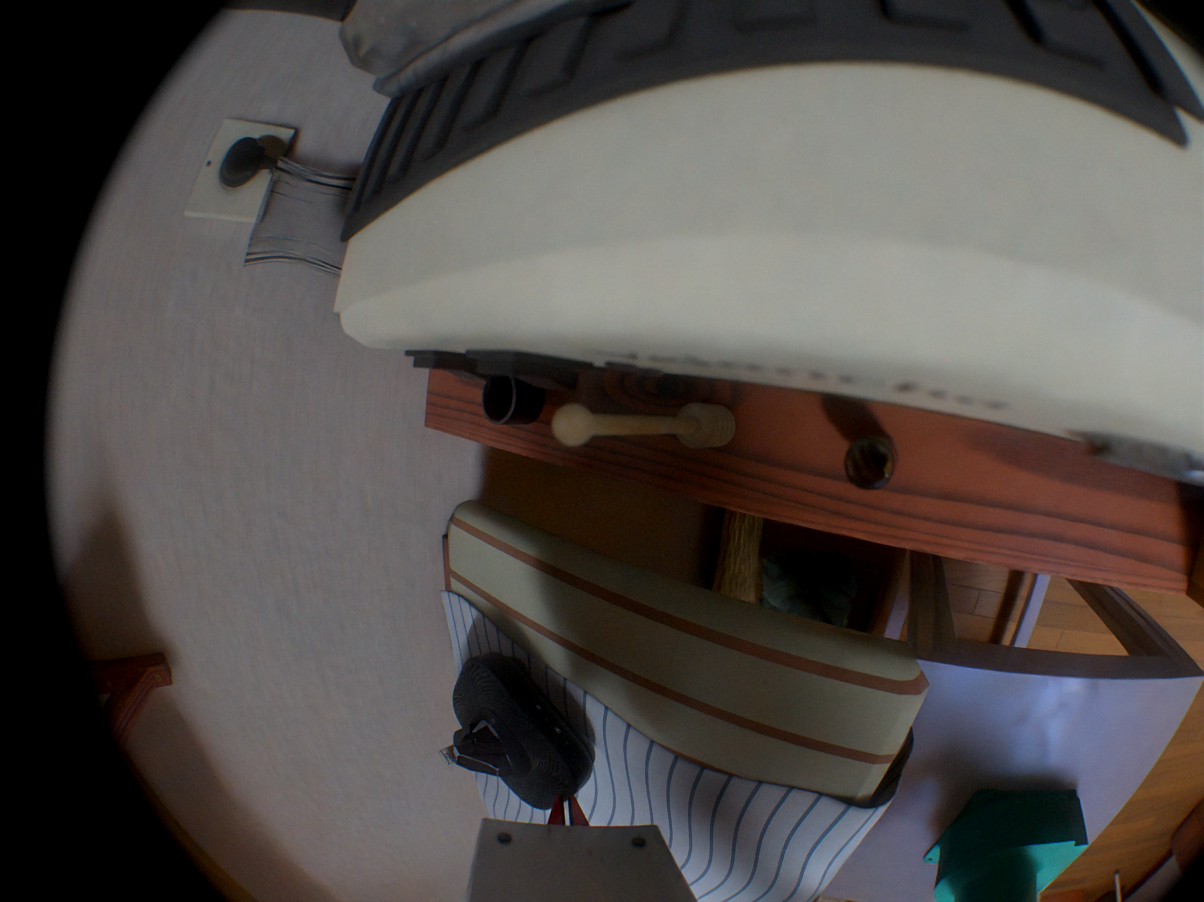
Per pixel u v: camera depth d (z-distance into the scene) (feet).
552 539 0.924
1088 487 0.446
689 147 0.176
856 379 0.237
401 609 1.148
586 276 0.213
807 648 0.640
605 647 0.822
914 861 0.849
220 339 0.522
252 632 0.636
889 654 0.592
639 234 0.191
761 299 0.177
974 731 0.821
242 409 0.622
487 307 0.259
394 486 1.106
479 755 0.766
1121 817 1.468
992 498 0.526
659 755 0.776
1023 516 0.501
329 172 0.655
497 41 0.197
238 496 0.629
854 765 0.593
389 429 1.065
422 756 1.177
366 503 1.019
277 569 0.741
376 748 0.987
